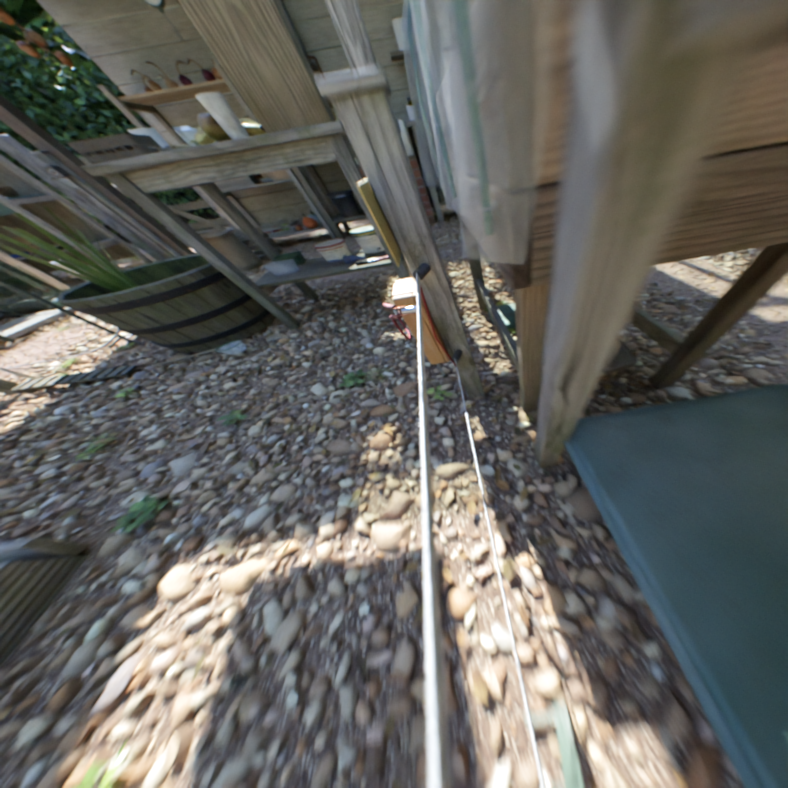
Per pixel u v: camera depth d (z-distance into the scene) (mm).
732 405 428
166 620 498
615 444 404
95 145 689
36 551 546
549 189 211
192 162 750
